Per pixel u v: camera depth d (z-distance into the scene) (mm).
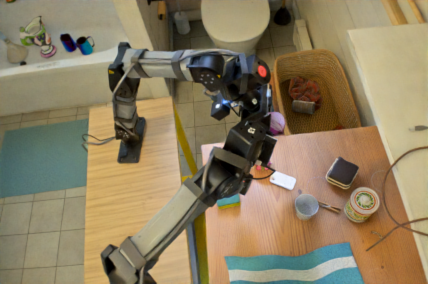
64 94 2304
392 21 1103
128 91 900
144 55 836
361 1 1445
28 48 2617
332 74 1767
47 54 2534
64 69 2084
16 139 2370
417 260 967
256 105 880
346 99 1776
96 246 1084
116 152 1240
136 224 1107
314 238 1021
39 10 2494
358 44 769
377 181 1089
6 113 2469
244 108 916
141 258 598
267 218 1060
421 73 719
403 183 610
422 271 951
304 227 1038
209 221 1070
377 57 748
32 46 2622
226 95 819
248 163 678
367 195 972
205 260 1746
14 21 2543
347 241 1010
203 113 2354
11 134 2389
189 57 794
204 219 1860
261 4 2152
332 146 1159
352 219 1022
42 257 1968
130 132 1125
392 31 780
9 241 2027
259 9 2131
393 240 1000
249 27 2065
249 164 692
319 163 1133
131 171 1199
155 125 1282
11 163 2276
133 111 1066
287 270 980
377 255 984
